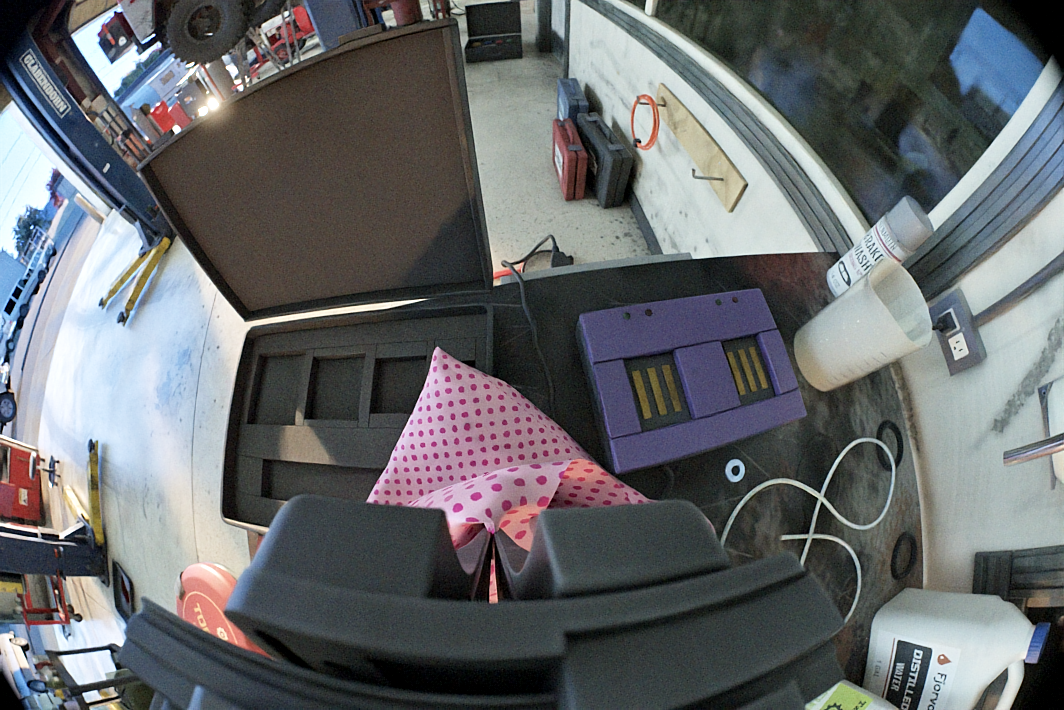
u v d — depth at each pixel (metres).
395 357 0.345
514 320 0.388
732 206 0.793
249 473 0.303
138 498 1.102
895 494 0.282
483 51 2.188
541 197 1.598
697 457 0.328
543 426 0.301
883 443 0.299
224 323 1.459
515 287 0.402
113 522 1.021
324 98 0.171
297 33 2.940
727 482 0.317
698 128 0.806
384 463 0.307
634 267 0.407
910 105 1.035
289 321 0.346
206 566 0.452
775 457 0.321
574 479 0.184
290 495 0.309
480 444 0.283
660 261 0.421
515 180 1.651
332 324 0.356
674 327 0.323
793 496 0.304
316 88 0.163
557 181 1.638
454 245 0.302
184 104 2.746
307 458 0.310
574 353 0.372
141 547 0.994
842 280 0.362
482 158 1.732
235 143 0.178
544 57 2.275
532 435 0.293
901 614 0.179
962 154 0.896
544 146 1.752
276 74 0.136
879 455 0.302
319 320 0.345
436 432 0.283
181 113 2.899
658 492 0.319
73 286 2.125
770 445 0.326
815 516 0.286
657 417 0.305
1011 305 0.125
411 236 0.290
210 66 2.458
